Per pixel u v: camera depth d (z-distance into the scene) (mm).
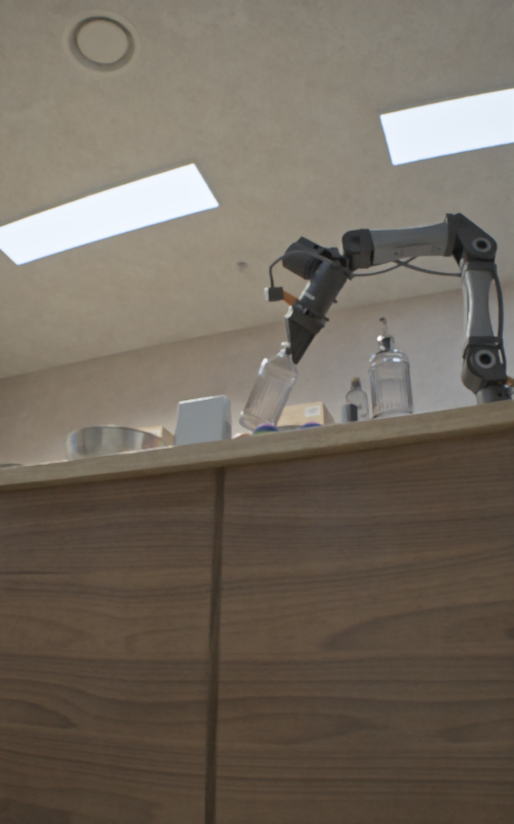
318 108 2488
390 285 3605
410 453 1014
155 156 2735
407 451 1017
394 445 1030
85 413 4208
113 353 4334
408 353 3555
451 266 3425
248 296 3727
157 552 1098
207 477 1126
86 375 4351
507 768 768
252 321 3970
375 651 902
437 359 3476
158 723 965
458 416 979
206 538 1076
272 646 959
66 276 3539
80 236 3192
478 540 918
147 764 940
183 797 899
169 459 1134
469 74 2288
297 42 2198
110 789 941
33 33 2121
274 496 1066
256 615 989
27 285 3608
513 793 751
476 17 2050
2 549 1221
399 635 900
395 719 850
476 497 946
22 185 2868
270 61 2280
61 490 1229
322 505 1029
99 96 2418
